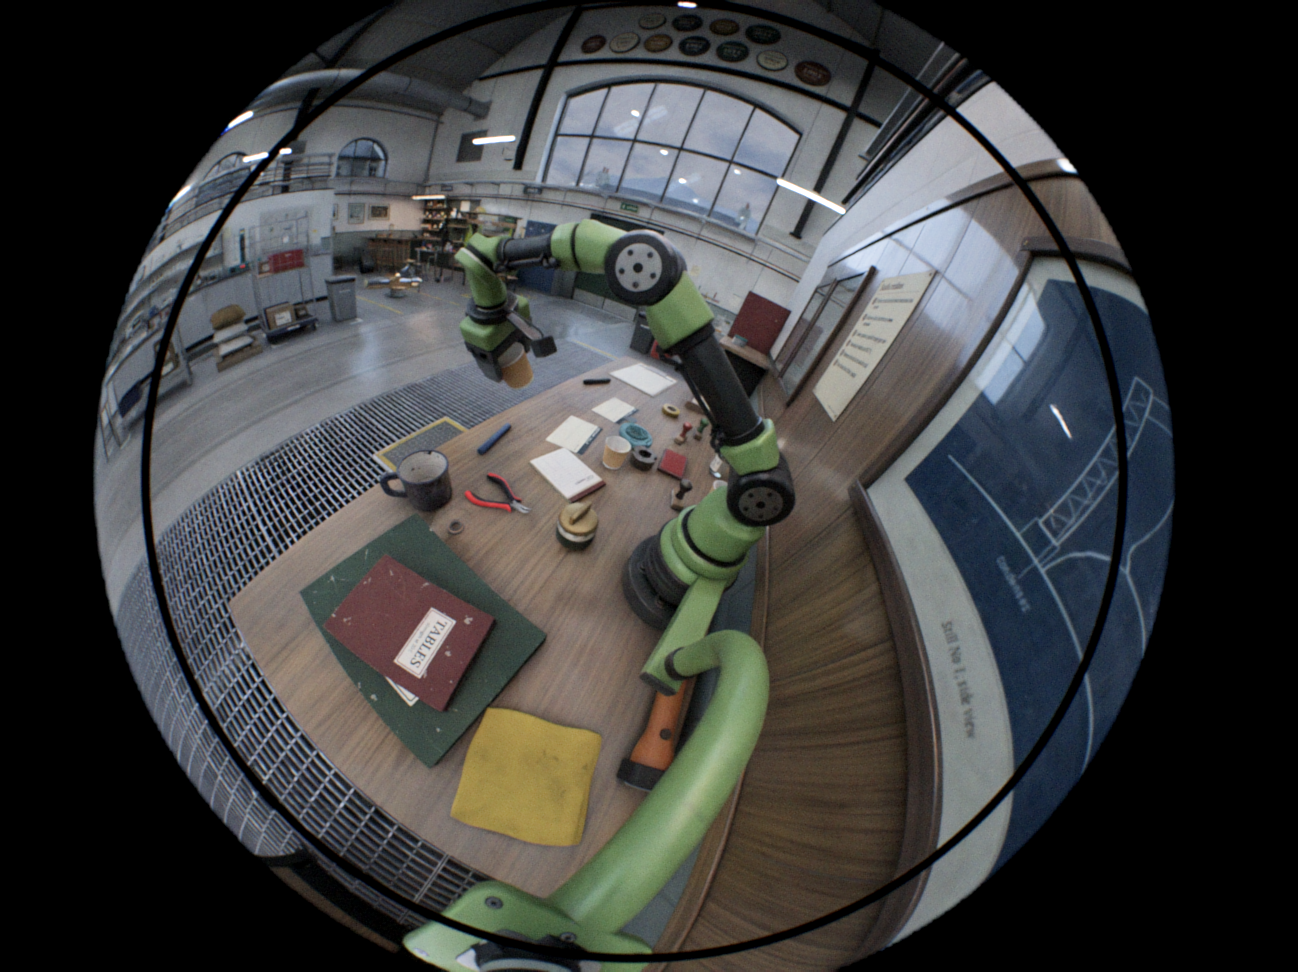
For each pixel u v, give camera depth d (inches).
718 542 12.65
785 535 14.57
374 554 12.50
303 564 10.75
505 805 7.14
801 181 131.88
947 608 4.19
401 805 5.49
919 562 5.65
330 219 91.70
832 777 4.10
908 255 10.83
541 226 205.01
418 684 8.73
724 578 13.83
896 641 4.88
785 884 2.24
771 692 8.48
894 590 5.79
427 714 8.48
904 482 7.51
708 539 12.95
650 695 13.32
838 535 10.11
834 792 3.71
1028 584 2.44
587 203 194.85
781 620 10.74
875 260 15.86
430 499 16.22
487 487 20.29
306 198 65.55
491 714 9.99
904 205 13.21
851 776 3.70
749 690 3.90
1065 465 2.14
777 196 146.05
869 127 79.75
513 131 159.18
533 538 18.54
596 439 29.38
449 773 7.56
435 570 13.46
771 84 84.92
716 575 13.40
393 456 57.26
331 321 96.65
